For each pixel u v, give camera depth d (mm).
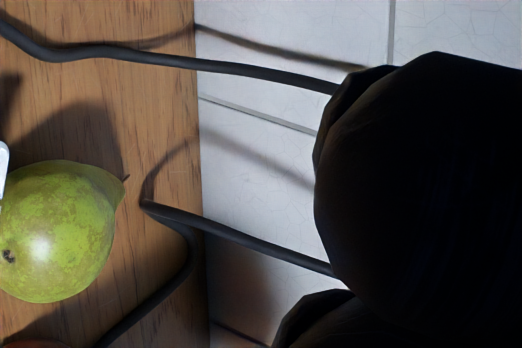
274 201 490
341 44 422
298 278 503
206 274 551
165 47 458
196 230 527
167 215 440
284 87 454
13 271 365
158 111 469
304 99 449
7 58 380
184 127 490
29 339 434
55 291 372
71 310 461
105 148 446
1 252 365
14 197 363
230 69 434
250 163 489
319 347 57
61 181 368
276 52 447
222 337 567
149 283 507
